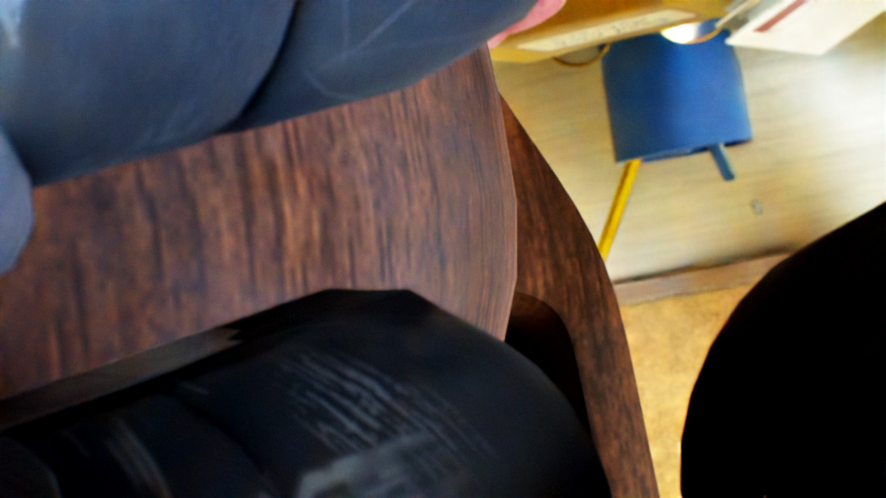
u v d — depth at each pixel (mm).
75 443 68
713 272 1191
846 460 75
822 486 75
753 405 80
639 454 206
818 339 78
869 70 1191
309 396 72
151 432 69
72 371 105
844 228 84
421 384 74
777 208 1203
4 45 54
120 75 57
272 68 63
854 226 83
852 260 81
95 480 66
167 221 109
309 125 119
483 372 77
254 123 66
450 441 73
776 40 928
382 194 124
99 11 55
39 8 54
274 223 115
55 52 55
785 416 78
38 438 69
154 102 59
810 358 78
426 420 73
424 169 129
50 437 69
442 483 72
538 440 76
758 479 78
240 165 114
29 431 69
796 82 1200
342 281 120
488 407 75
